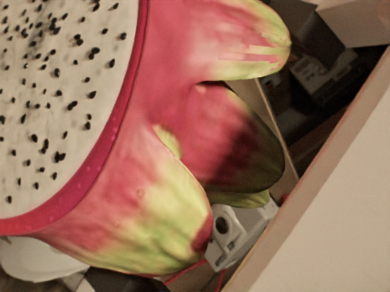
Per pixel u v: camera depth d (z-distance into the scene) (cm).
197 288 99.8
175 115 12.6
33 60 13.6
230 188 14.9
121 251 12.7
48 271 42.7
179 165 12.1
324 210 10.5
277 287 10.5
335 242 10.1
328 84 228.3
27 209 12.8
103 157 11.6
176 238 12.7
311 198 10.8
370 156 10.3
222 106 13.8
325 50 14.7
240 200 19.7
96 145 11.8
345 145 10.8
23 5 14.3
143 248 12.7
